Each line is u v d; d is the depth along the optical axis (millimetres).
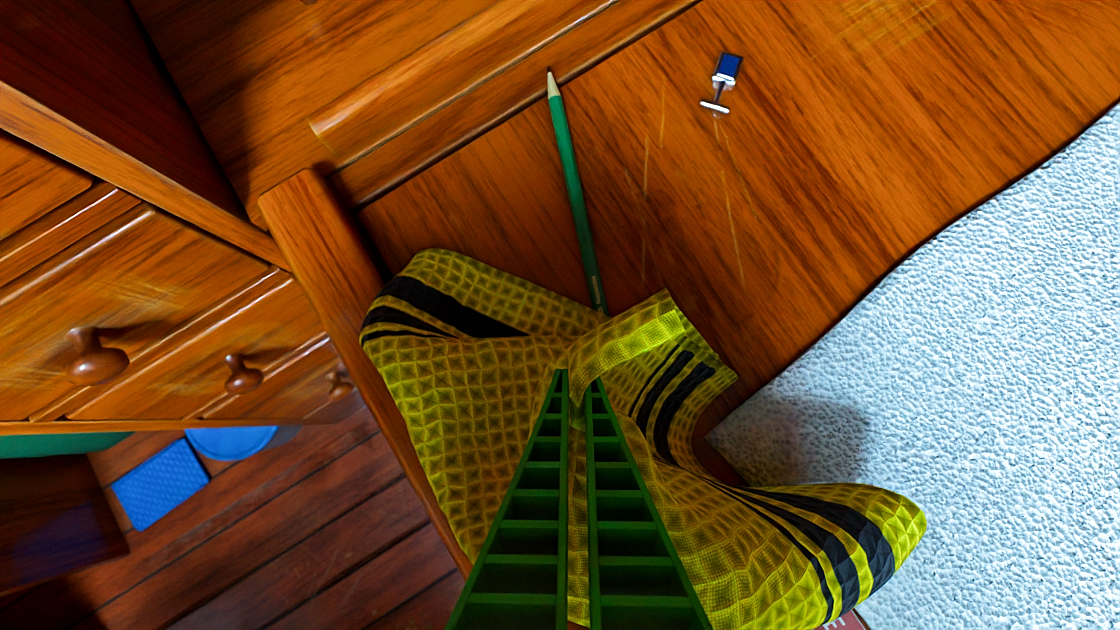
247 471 833
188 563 816
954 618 247
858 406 264
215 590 807
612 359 164
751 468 263
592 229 292
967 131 288
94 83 233
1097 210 273
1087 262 270
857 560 180
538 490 138
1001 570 251
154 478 828
